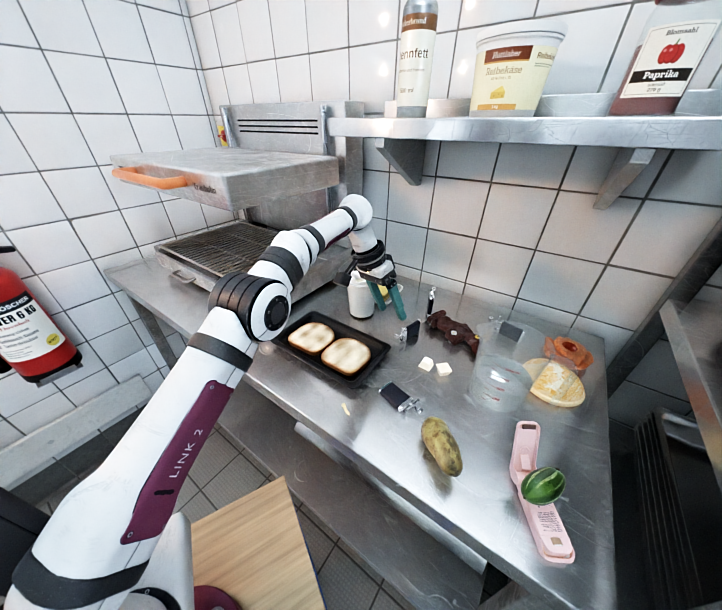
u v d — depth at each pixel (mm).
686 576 428
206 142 1211
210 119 1194
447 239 850
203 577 434
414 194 844
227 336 260
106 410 1222
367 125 565
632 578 525
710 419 359
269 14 846
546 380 551
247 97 1045
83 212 969
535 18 539
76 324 1055
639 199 572
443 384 589
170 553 319
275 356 658
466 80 644
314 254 356
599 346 688
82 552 180
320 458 1116
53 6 781
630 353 668
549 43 416
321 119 749
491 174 703
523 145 639
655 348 673
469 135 471
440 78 671
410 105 557
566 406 536
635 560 547
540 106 580
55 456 1141
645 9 463
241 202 574
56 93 835
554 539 353
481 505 404
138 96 985
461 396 563
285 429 1220
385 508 973
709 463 616
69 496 198
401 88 552
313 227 368
